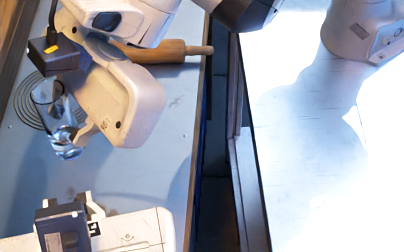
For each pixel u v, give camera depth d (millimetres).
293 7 1445
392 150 1218
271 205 1151
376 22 1283
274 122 1258
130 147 734
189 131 1087
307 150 1219
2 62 700
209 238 1881
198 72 1163
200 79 1155
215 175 2006
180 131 1087
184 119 1101
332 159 1207
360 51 1331
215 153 2055
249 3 751
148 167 1045
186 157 1056
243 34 1397
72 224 570
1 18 719
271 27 1409
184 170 1042
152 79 746
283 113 1271
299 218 1135
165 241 636
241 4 755
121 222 654
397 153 1214
